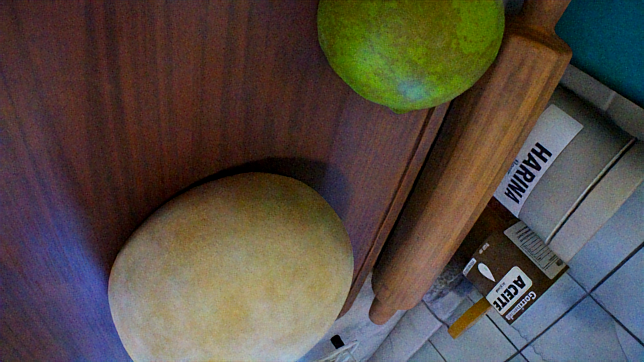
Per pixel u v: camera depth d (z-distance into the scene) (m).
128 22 0.102
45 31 0.090
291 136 0.171
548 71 0.200
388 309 0.397
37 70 0.095
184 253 0.129
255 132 0.158
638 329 0.340
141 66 0.113
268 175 0.163
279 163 0.178
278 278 0.132
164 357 0.128
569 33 0.245
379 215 0.273
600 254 0.365
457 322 0.424
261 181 0.156
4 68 0.089
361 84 0.115
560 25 0.248
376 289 0.373
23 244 0.126
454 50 0.100
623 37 0.211
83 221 0.136
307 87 0.157
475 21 0.098
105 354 0.200
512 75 0.208
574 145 0.263
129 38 0.105
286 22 0.132
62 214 0.128
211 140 0.148
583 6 0.226
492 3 0.100
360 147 0.206
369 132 0.201
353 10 0.102
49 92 0.100
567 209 0.261
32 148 0.107
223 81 0.134
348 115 0.183
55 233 0.132
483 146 0.239
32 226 0.124
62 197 0.124
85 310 0.168
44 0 0.085
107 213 0.140
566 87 0.353
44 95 0.100
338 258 0.155
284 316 0.135
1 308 0.137
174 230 0.135
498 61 0.211
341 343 0.486
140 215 0.151
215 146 0.151
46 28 0.090
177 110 0.130
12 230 0.120
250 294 0.127
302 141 0.177
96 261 0.152
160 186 0.147
